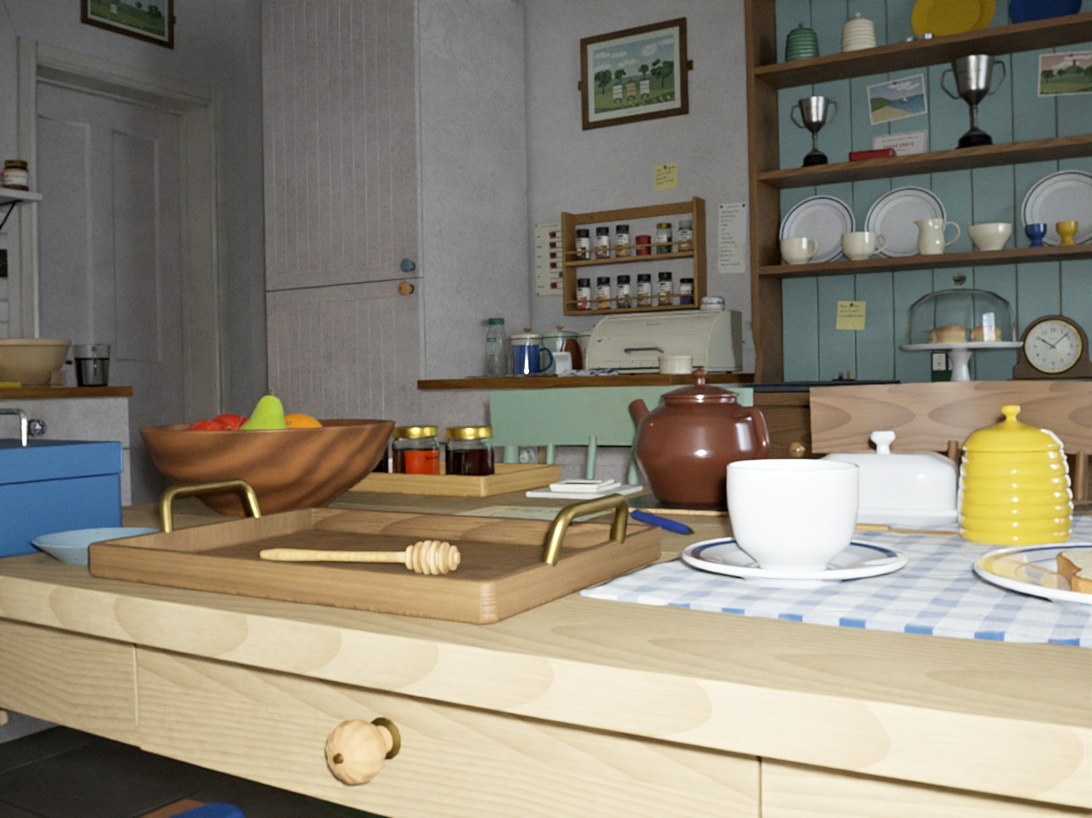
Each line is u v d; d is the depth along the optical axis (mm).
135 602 700
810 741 458
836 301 2848
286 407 3171
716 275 3052
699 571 742
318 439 1076
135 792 2305
